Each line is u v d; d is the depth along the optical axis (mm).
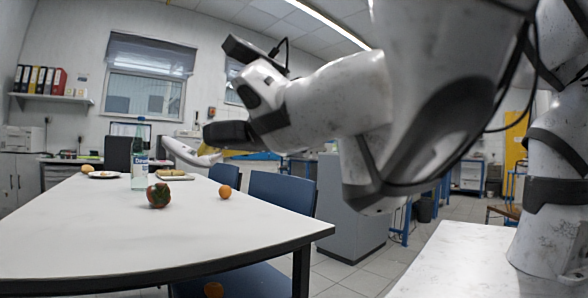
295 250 500
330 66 222
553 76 182
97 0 1678
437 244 350
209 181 1103
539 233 193
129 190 677
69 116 1656
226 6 2725
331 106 213
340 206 1737
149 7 2239
